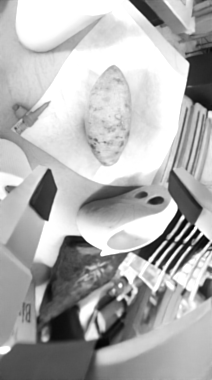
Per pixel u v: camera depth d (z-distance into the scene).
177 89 0.289
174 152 1.277
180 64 0.321
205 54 1.725
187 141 1.406
